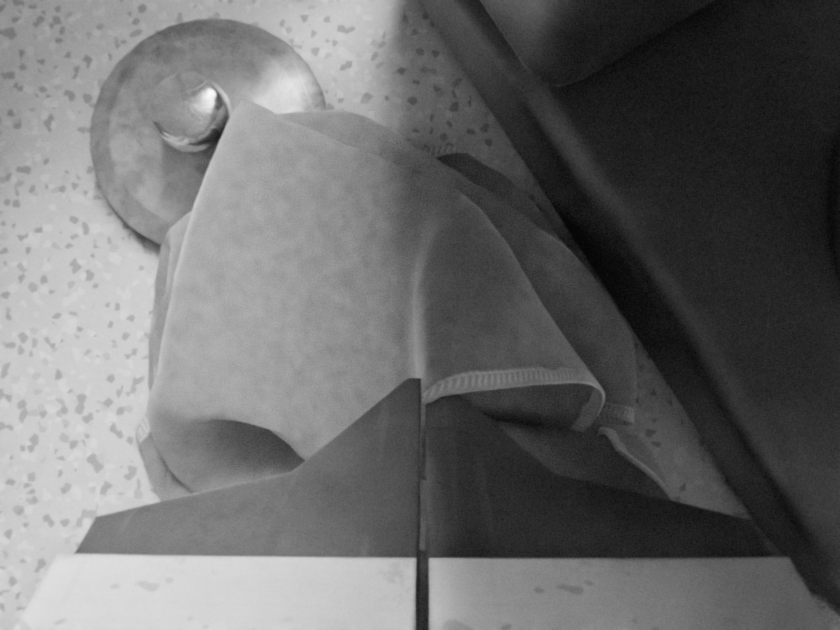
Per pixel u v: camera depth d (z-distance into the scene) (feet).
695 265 0.508
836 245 0.506
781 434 0.499
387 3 0.663
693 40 0.521
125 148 0.625
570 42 0.423
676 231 0.510
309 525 0.258
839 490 0.497
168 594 0.220
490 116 0.656
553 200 0.599
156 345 0.608
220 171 0.555
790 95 0.518
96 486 0.627
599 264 0.584
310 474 0.299
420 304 0.487
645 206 0.511
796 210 0.512
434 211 0.571
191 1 0.662
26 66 0.655
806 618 0.212
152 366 0.625
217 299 0.536
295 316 0.569
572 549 0.248
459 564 0.232
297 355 0.559
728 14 0.522
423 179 0.584
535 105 0.524
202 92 0.566
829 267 0.509
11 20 0.659
